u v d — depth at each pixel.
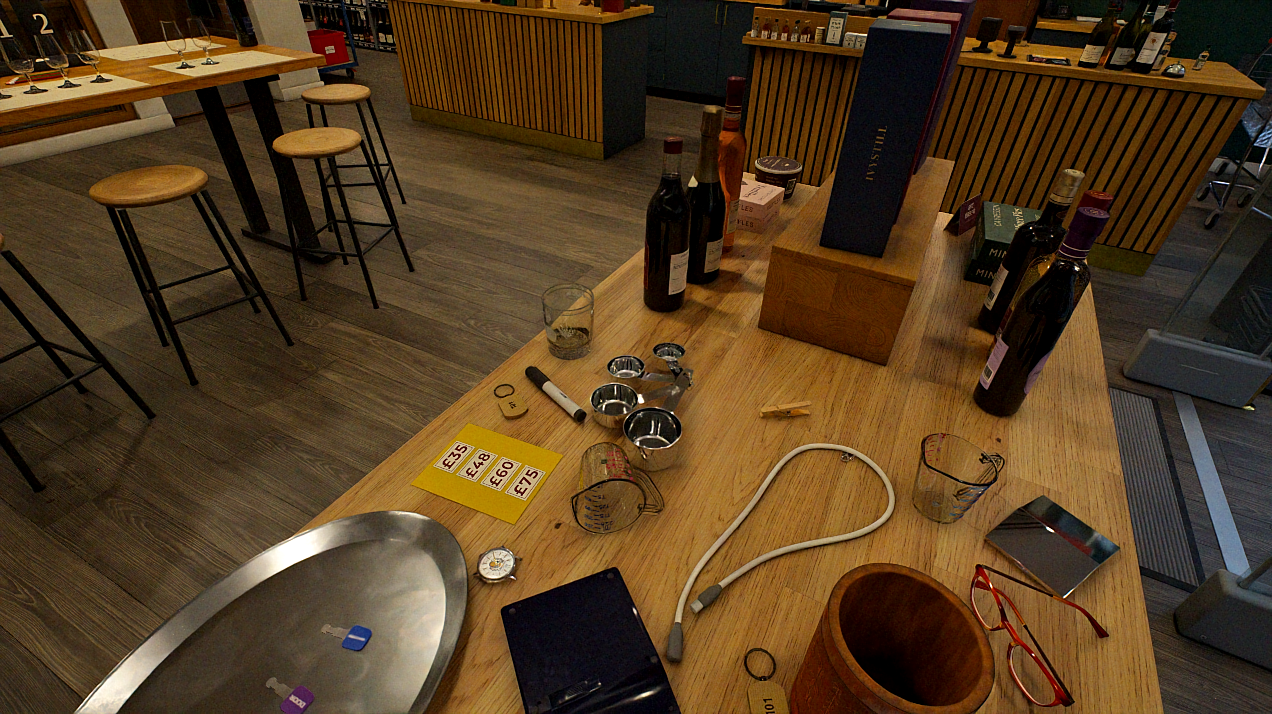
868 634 0.535
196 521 1.684
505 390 0.875
